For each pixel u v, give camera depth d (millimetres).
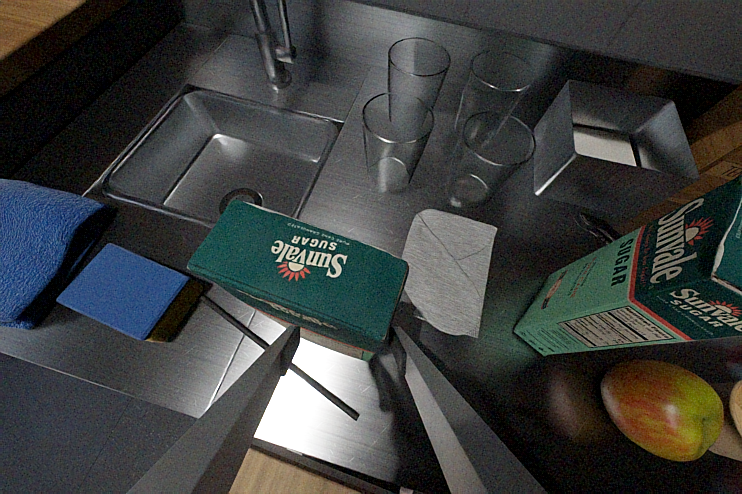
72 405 1007
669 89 374
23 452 943
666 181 293
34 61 326
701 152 331
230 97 407
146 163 375
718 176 320
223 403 67
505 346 276
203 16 460
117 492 913
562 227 340
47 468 929
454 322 279
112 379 246
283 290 109
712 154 318
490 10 363
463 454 54
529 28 368
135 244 301
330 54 458
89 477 925
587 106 366
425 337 276
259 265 112
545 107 434
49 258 270
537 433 246
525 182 368
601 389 250
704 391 205
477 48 393
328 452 232
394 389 255
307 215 328
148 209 324
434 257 307
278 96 413
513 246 325
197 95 412
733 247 129
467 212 342
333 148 375
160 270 255
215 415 62
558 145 327
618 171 296
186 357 257
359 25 408
